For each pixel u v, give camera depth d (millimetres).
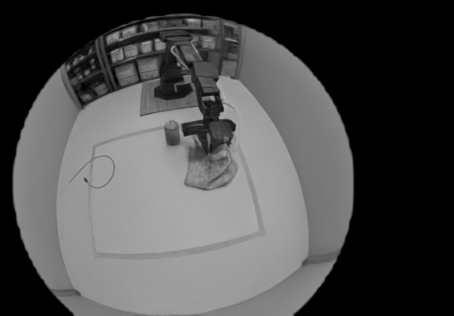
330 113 122
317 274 142
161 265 393
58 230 420
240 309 267
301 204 432
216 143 299
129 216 448
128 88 707
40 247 219
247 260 385
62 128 517
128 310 314
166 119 577
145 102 615
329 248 178
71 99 529
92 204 463
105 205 462
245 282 355
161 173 494
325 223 265
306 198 423
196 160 489
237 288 349
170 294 355
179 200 462
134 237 425
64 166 532
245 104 615
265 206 442
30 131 179
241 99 630
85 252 398
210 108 301
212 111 307
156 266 392
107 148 543
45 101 220
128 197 469
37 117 207
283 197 448
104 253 402
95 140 565
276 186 464
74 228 429
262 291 327
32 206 249
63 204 464
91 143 562
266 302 234
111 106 648
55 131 447
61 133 517
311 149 344
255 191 461
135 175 495
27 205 203
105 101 680
